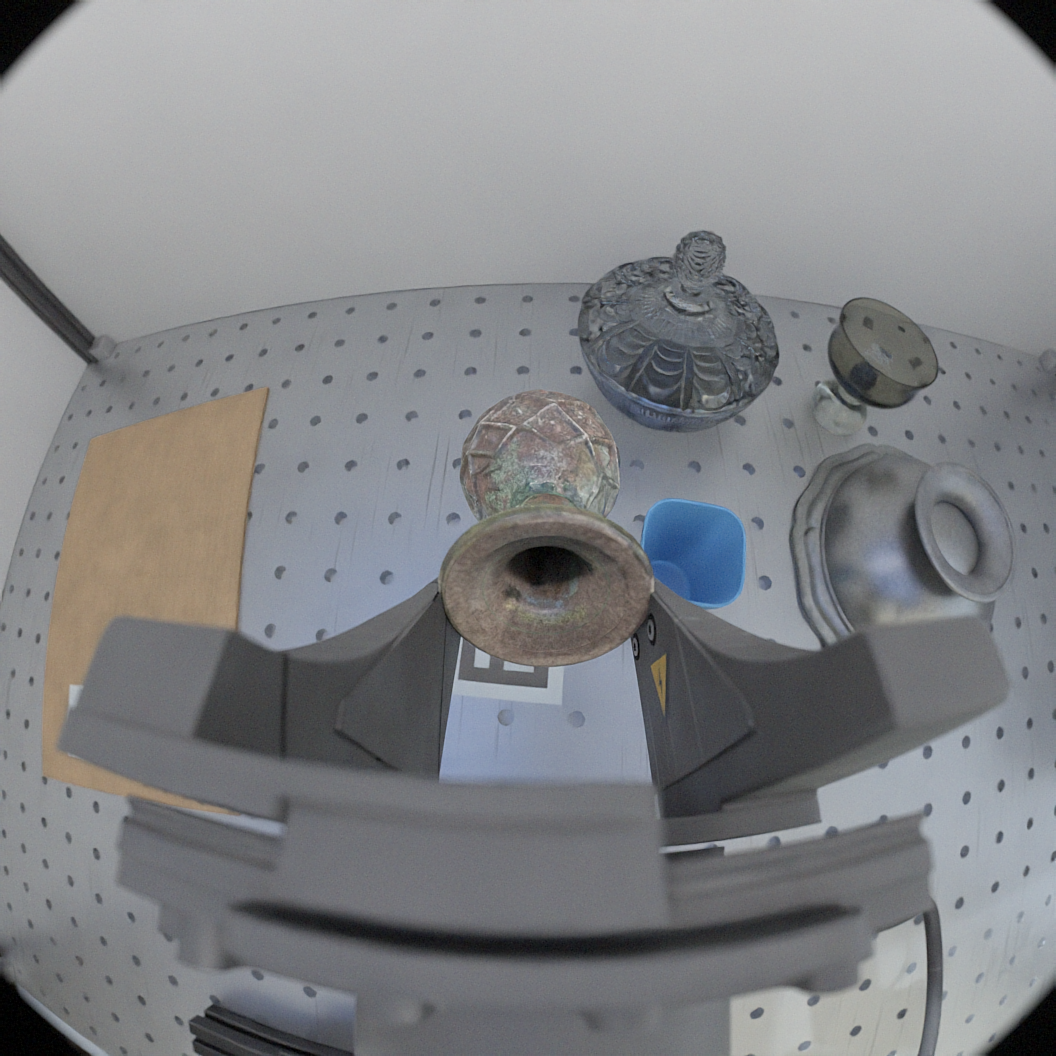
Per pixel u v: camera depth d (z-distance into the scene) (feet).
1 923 0.720
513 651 0.439
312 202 1.237
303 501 1.325
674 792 0.327
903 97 0.732
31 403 1.386
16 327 1.222
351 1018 0.777
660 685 0.359
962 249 1.127
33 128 0.655
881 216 1.124
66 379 1.576
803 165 1.037
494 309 1.567
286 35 0.710
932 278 1.290
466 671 1.130
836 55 0.693
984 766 0.913
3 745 1.024
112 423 1.524
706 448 1.326
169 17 0.552
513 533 0.357
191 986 0.771
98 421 1.539
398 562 1.242
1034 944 0.621
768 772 0.183
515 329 1.525
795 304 1.547
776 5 0.616
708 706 0.256
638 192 1.226
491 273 1.567
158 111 0.804
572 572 0.452
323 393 1.472
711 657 0.261
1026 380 1.415
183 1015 0.721
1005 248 1.046
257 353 1.575
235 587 1.221
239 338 1.619
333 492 1.331
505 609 0.431
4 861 0.840
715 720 0.244
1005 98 0.578
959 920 0.742
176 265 1.380
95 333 1.627
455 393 1.436
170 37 0.607
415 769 0.322
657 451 1.329
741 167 1.091
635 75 0.874
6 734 1.042
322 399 1.463
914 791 0.925
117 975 0.743
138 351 1.703
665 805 0.350
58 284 1.297
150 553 1.276
